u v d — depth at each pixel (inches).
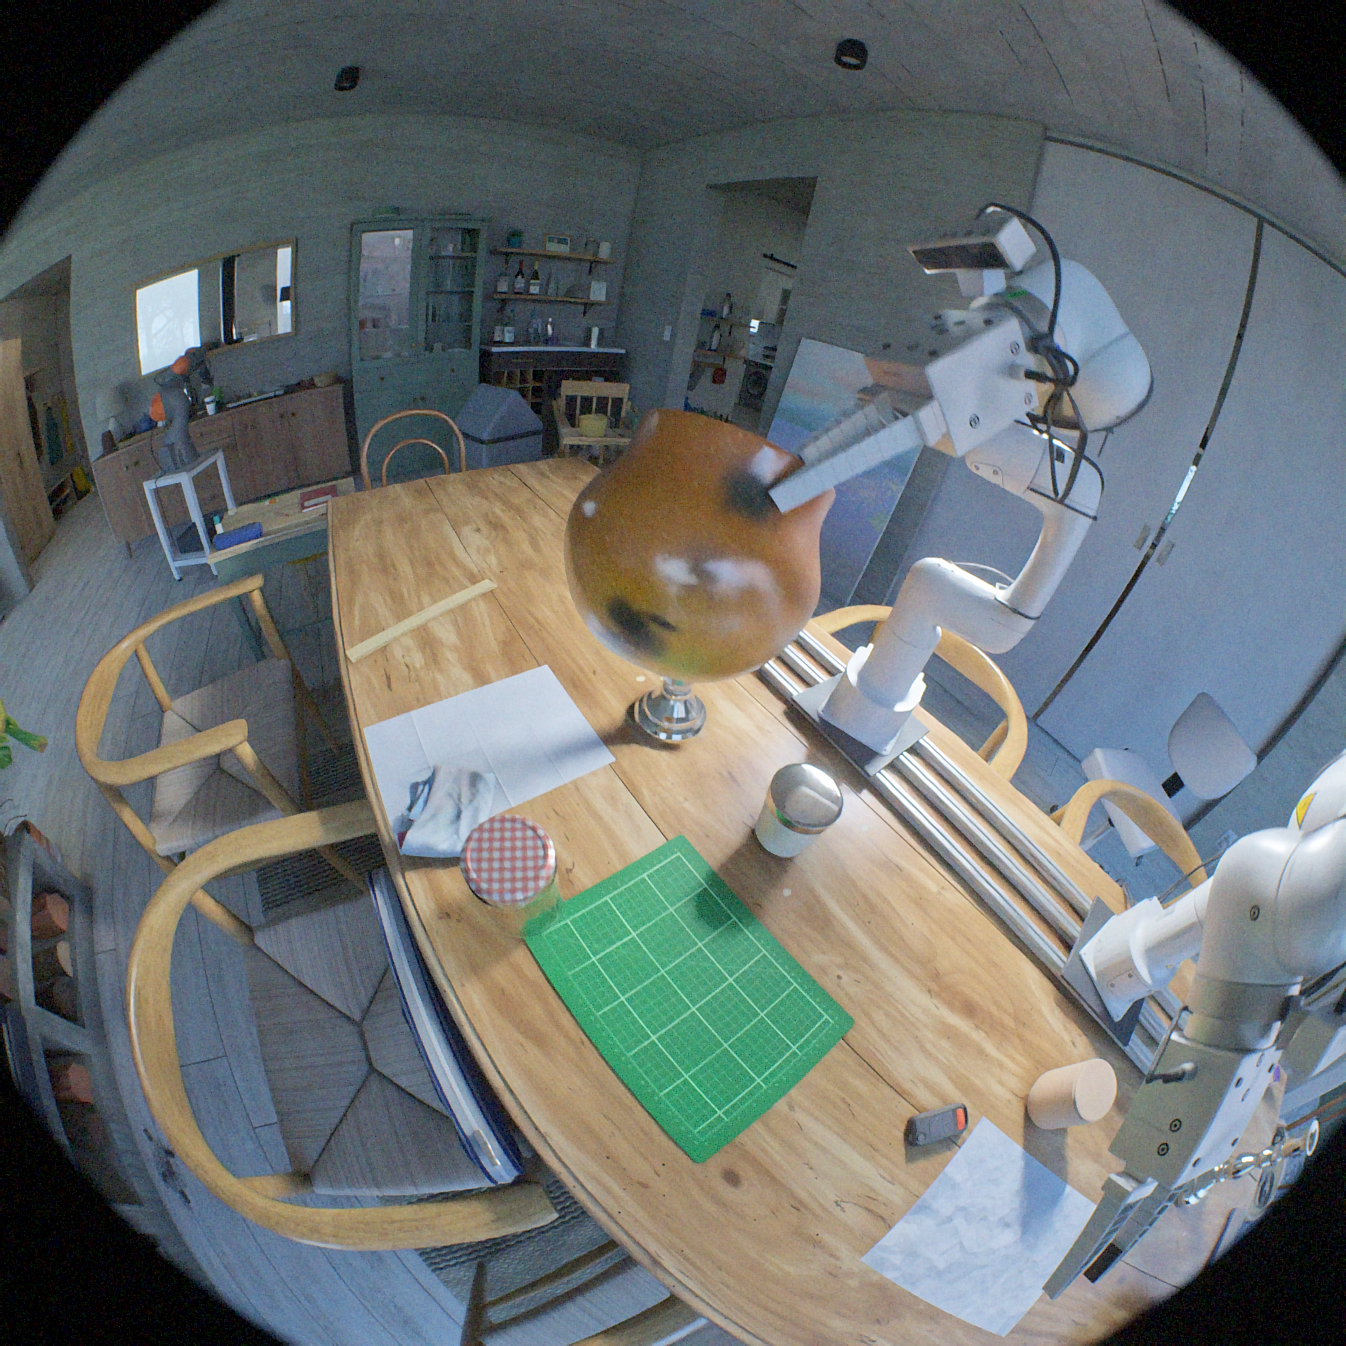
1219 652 46.75
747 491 10.41
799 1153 10.40
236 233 48.60
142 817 31.44
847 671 26.33
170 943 11.07
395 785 19.55
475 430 77.81
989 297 8.20
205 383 66.25
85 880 20.35
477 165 77.78
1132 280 38.15
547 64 43.64
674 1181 9.29
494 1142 9.68
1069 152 31.82
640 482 10.50
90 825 25.51
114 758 34.16
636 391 145.67
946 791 25.46
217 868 14.76
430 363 102.67
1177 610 52.35
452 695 24.66
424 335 96.37
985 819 24.08
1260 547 36.67
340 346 91.75
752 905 18.73
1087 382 8.08
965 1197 7.86
